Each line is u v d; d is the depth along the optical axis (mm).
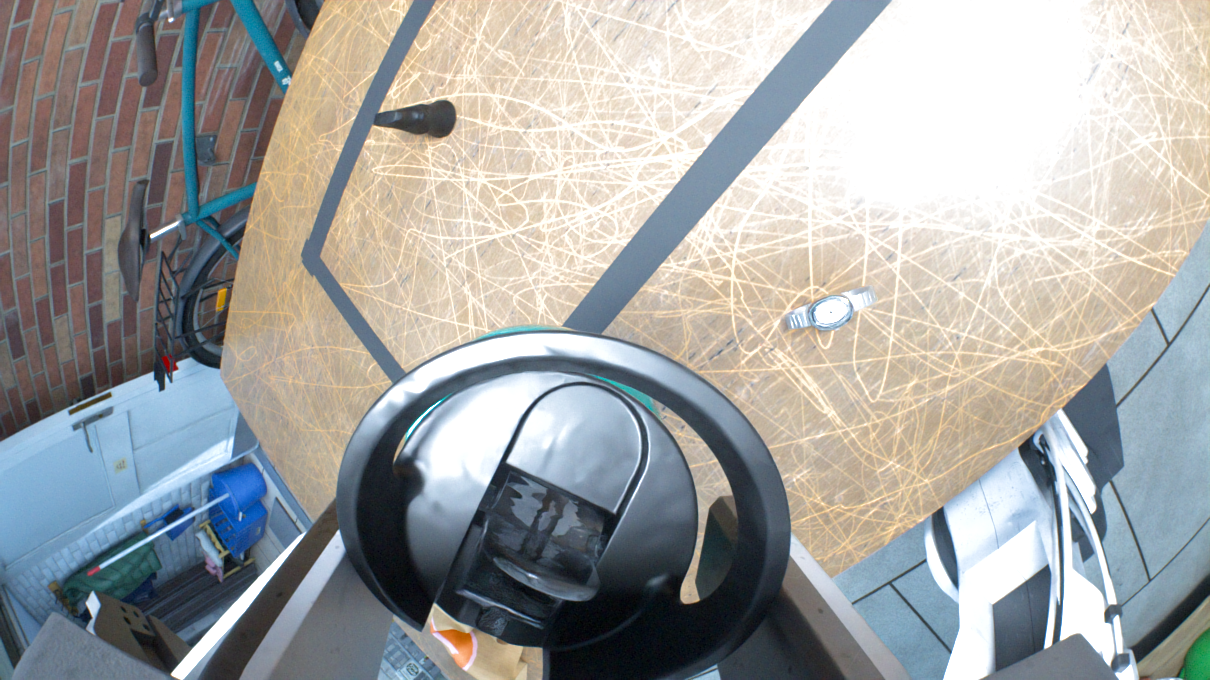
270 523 2835
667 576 84
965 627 344
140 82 444
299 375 774
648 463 84
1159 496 755
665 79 404
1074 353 307
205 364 1387
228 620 88
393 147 555
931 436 382
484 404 81
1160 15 165
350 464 58
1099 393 706
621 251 465
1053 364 318
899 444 397
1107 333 288
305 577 56
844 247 379
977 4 272
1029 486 390
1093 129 254
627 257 464
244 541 2785
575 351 55
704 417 57
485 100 485
